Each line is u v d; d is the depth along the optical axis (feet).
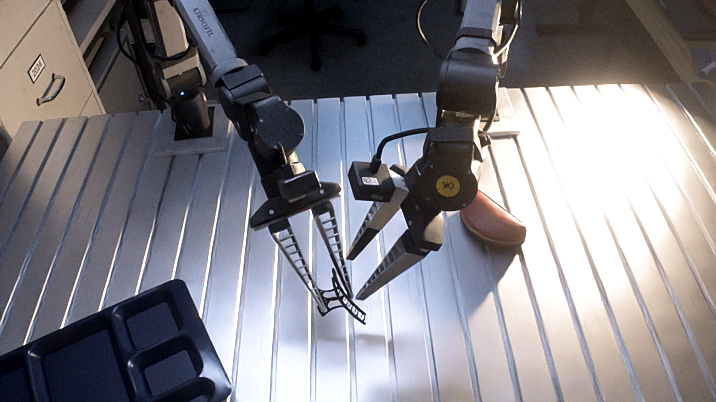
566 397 2.442
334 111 3.892
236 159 3.600
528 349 2.616
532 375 2.525
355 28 10.213
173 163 3.658
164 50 3.210
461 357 2.607
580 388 2.467
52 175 3.575
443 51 9.589
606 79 8.910
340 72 9.272
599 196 3.259
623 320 2.691
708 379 2.472
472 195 1.821
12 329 2.781
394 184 2.040
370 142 3.717
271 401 2.535
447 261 2.989
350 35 10.053
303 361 2.626
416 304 2.816
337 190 2.510
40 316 2.834
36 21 4.496
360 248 2.482
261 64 9.537
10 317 2.832
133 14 7.151
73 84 5.136
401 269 2.202
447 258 3.003
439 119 1.937
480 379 2.526
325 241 2.521
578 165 3.442
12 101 4.162
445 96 1.869
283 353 2.659
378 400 2.481
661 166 3.408
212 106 3.901
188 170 3.549
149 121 3.910
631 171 3.389
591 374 2.550
